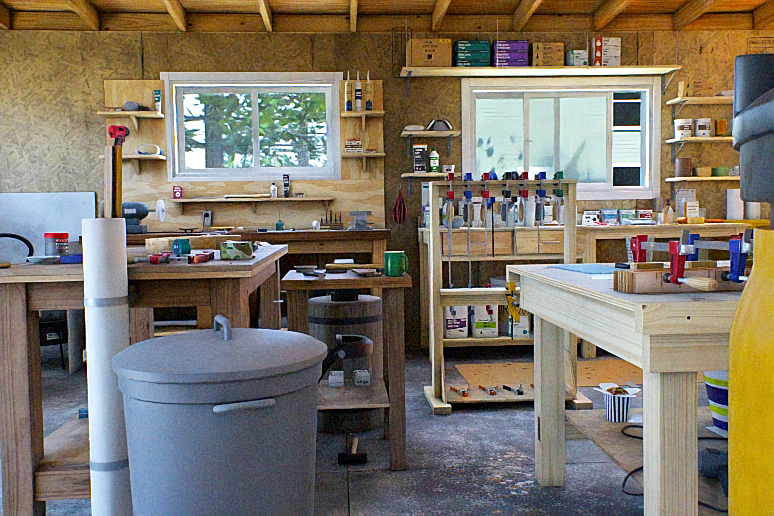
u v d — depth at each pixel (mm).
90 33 5202
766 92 653
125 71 5232
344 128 5343
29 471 2169
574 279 2136
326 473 2814
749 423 643
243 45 5277
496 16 5408
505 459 2940
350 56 5332
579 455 2979
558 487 2637
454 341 4877
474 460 2934
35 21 5193
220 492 1577
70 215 5246
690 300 1597
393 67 5357
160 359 1584
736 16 5529
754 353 634
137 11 5226
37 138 5216
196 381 1526
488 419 3512
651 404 1690
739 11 5519
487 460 2931
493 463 2895
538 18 5430
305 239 4734
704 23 5516
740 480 675
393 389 2808
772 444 594
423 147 5267
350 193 5371
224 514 1583
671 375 1648
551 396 2631
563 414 2637
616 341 1794
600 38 5313
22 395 2156
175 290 2179
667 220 5247
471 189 3764
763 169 629
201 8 5186
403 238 5429
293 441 1662
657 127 5502
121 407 2039
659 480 1660
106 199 2067
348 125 5344
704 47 5505
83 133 5235
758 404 620
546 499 2529
